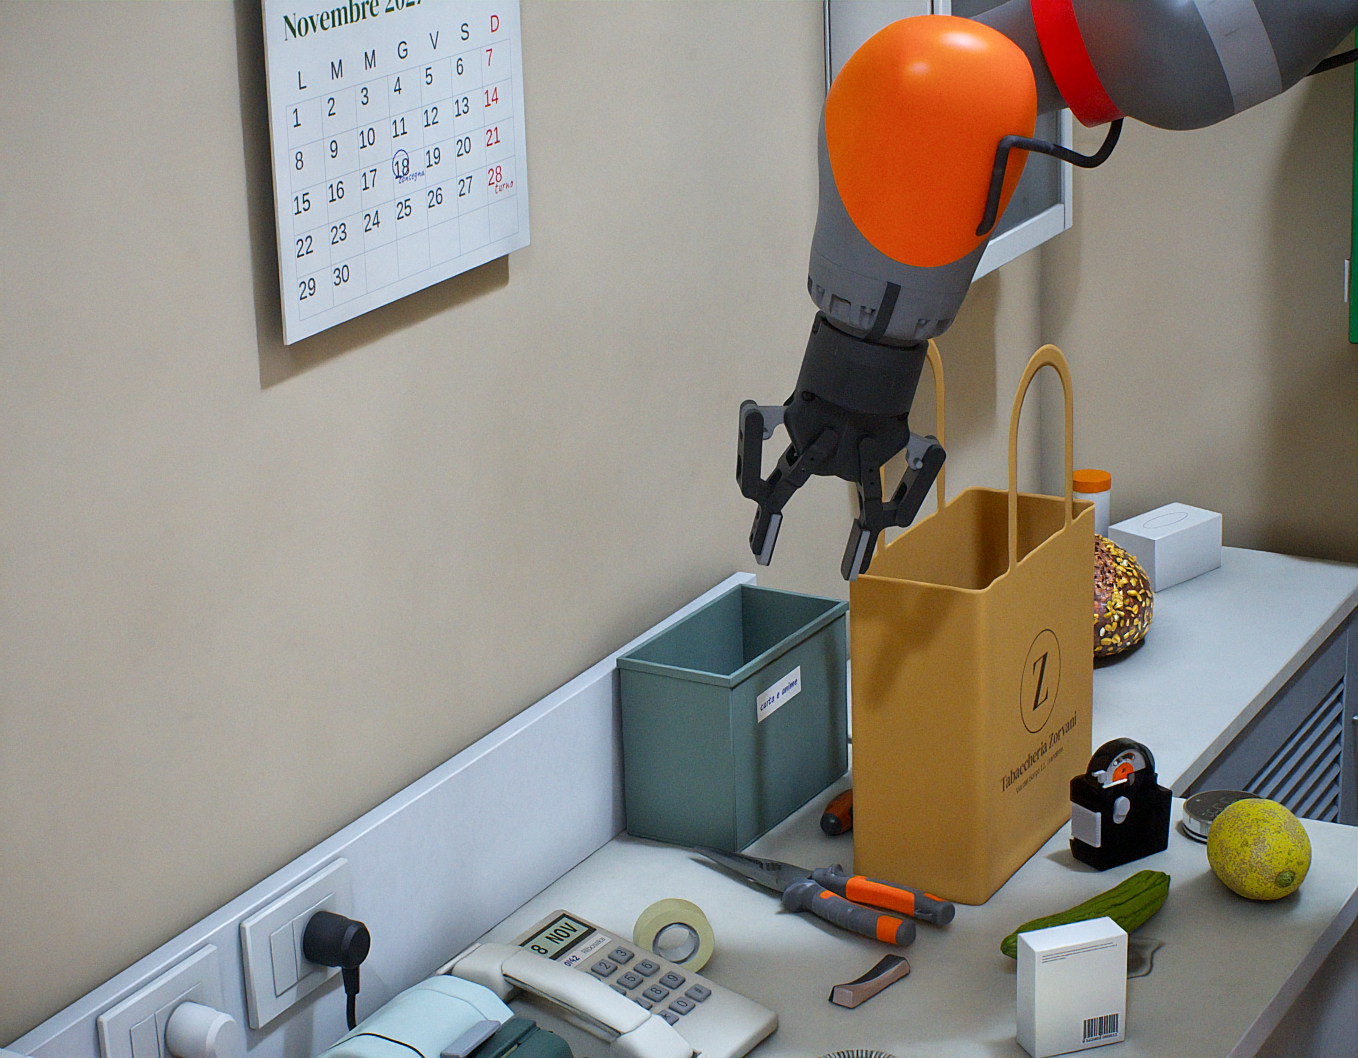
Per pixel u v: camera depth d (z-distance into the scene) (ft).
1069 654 7.833
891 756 7.508
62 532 5.963
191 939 6.421
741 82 8.241
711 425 8.329
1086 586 7.881
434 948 7.259
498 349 7.316
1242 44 6.100
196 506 6.340
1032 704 7.644
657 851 7.897
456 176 6.953
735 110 8.230
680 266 8.064
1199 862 7.706
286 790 6.753
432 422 7.099
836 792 8.221
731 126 8.221
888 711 7.475
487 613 7.418
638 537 8.042
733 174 8.265
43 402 5.864
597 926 7.093
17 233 5.734
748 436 6.497
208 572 6.404
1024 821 7.698
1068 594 7.773
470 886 7.372
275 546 6.607
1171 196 10.002
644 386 7.972
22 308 5.775
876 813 7.575
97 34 5.865
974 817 7.441
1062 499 7.913
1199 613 9.533
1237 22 6.081
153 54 6.025
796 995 7.097
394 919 7.086
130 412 6.107
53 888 6.065
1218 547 9.907
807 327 8.778
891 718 7.476
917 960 7.246
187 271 6.214
